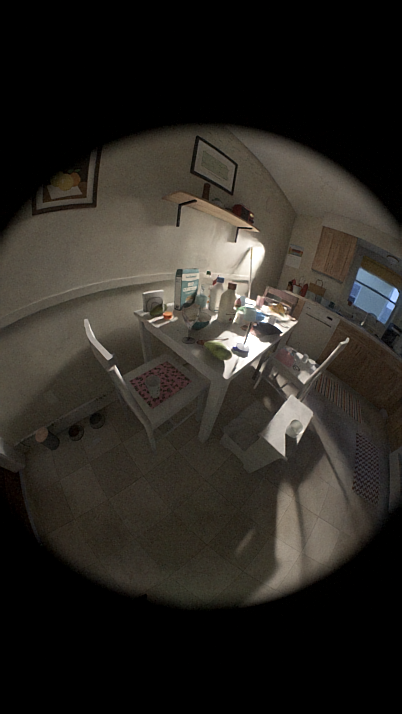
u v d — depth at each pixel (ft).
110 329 2.843
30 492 1.308
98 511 1.736
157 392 2.423
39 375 1.946
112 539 1.383
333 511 1.862
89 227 1.387
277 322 3.558
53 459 2.168
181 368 3.181
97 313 2.433
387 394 3.997
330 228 3.746
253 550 1.512
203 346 2.177
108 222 1.544
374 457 2.759
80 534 1.212
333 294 5.946
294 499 2.320
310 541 1.433
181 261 3.118
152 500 2.221
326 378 6.051
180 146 0.998
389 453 2.711
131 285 2.646
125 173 1.043
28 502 1.111
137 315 2.887
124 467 2.628
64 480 1.935
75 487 1.929
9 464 1.252
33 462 1.856
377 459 2.667
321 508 2.011
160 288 3.196
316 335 6.241
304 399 4.866
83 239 1.452
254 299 6.944
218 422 3.905
